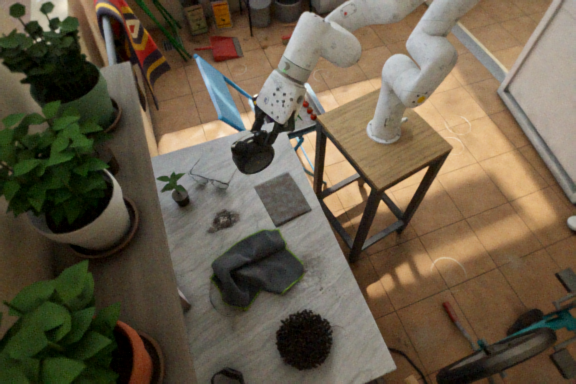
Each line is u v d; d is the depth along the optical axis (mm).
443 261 1806
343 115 1335
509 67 2580
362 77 2508
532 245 1854
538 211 1960
